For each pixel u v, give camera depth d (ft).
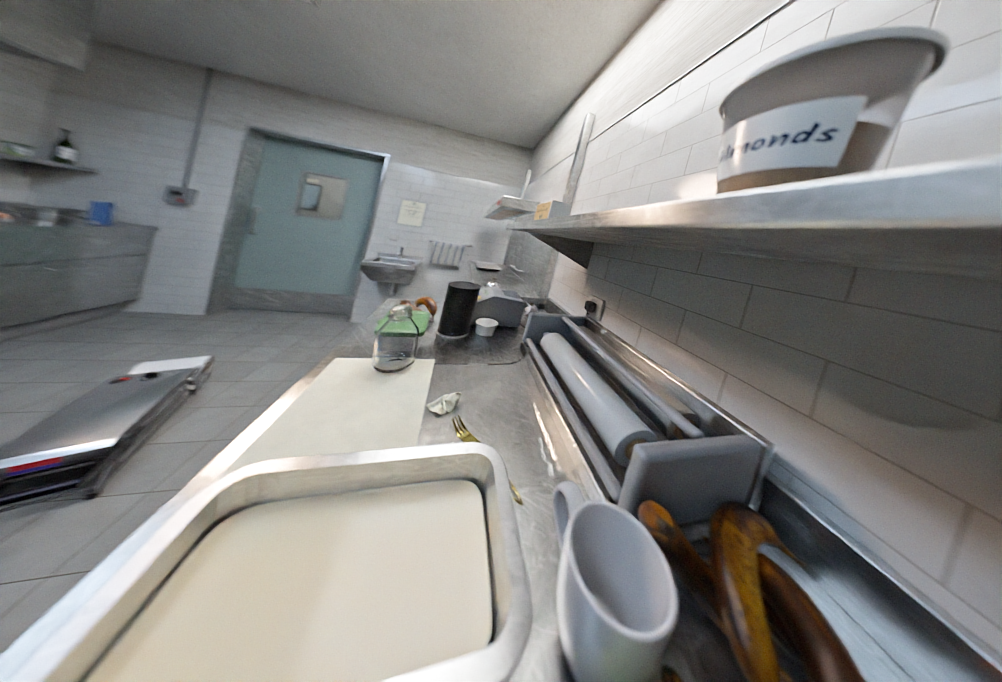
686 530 0.911
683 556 0.748
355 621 0.537
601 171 3.218
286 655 0.484
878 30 0.491
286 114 6.490
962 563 0.677
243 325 6.247
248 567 0.592
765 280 1.256
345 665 0.483
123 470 2.758
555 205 2.264
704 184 1.725
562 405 1.405
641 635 0.517
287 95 6.457
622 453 1.093
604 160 3.212
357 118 6.890
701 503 0.917
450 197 7.700
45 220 4.816
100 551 2.139
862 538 0.828
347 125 6.848
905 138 0.945
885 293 0.903
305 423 1.187
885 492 0.809
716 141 1.717
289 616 0.531
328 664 0.481
